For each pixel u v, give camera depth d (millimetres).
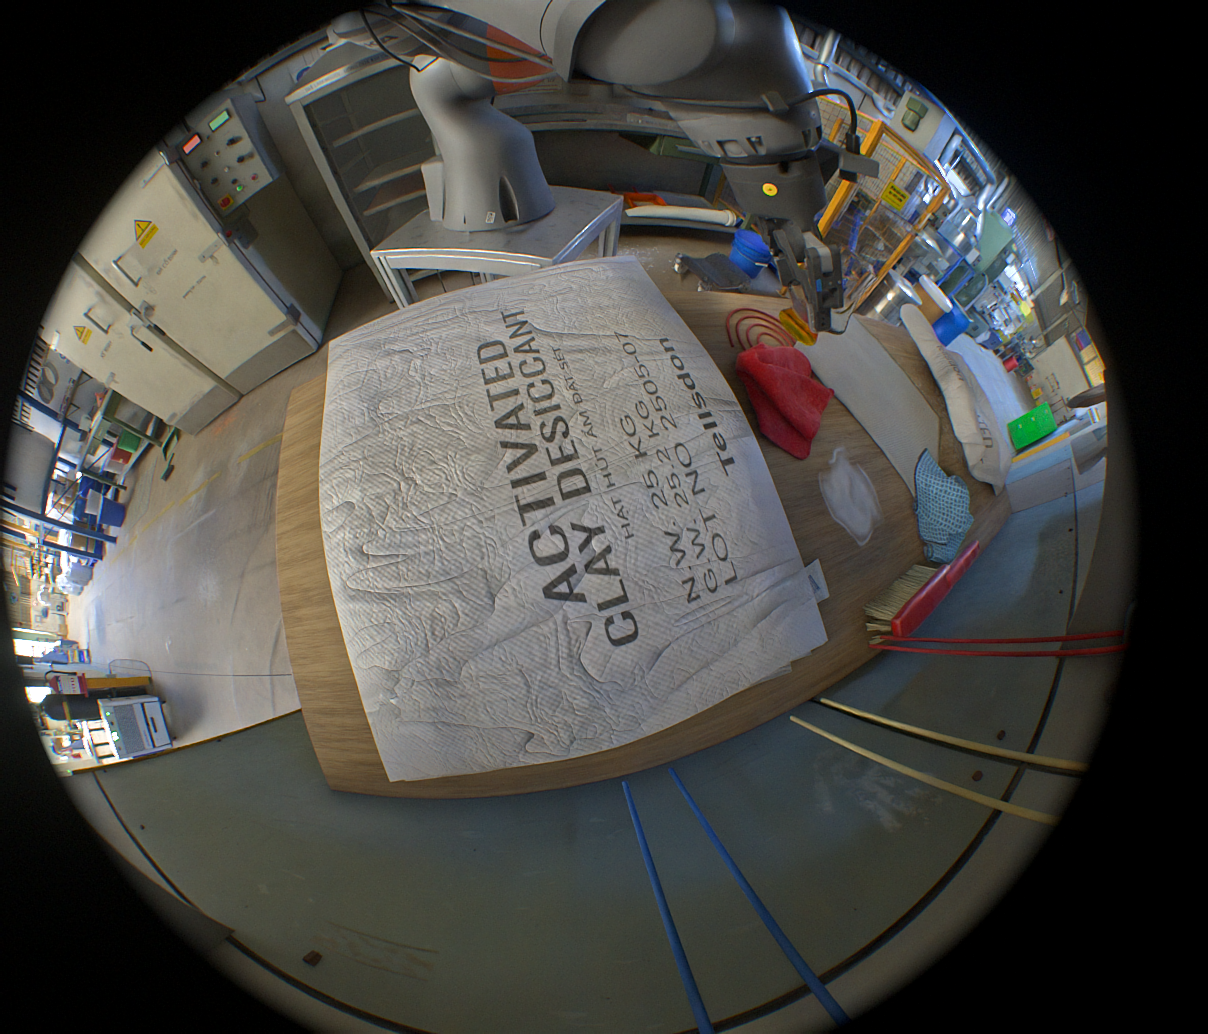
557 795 231
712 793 179
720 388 237
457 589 199
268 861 77
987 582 201
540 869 133
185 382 838
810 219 109
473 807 220
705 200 1348
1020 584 127
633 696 188
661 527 208
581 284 257
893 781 91
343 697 253
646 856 102
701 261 1338
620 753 248
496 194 349
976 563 274
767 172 89
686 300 354
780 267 206
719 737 249
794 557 215
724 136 73
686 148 710
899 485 305
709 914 69
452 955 52
